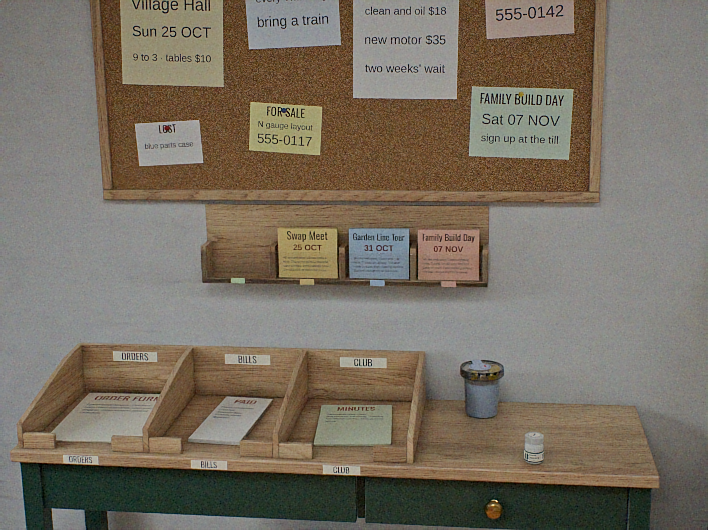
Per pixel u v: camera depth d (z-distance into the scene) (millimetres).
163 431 2155
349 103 2213
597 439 2098
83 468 2107
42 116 2319
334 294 2323
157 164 2296
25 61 2297
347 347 2347
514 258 2253
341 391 2333
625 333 2257
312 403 2317
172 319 2387
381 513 2042
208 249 2296
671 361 2258
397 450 1999
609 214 2205
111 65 2261
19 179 2359
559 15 2117
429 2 2144
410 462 2001
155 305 2384
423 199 2227
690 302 2224
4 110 2328
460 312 2295
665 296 2228
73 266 2389
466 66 2164
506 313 2282
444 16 2147
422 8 2149
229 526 2485
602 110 2139
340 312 2331
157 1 2216
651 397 2281
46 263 2396
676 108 2140
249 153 2265
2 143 2346
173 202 2324
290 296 2338
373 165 2235
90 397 2365
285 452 2031
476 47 2153
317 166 2252
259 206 2292
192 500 2091
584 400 2303
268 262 2318
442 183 2225
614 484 1942
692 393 2268
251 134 2254
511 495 1998
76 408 2300
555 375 2299
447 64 2167
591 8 2107
